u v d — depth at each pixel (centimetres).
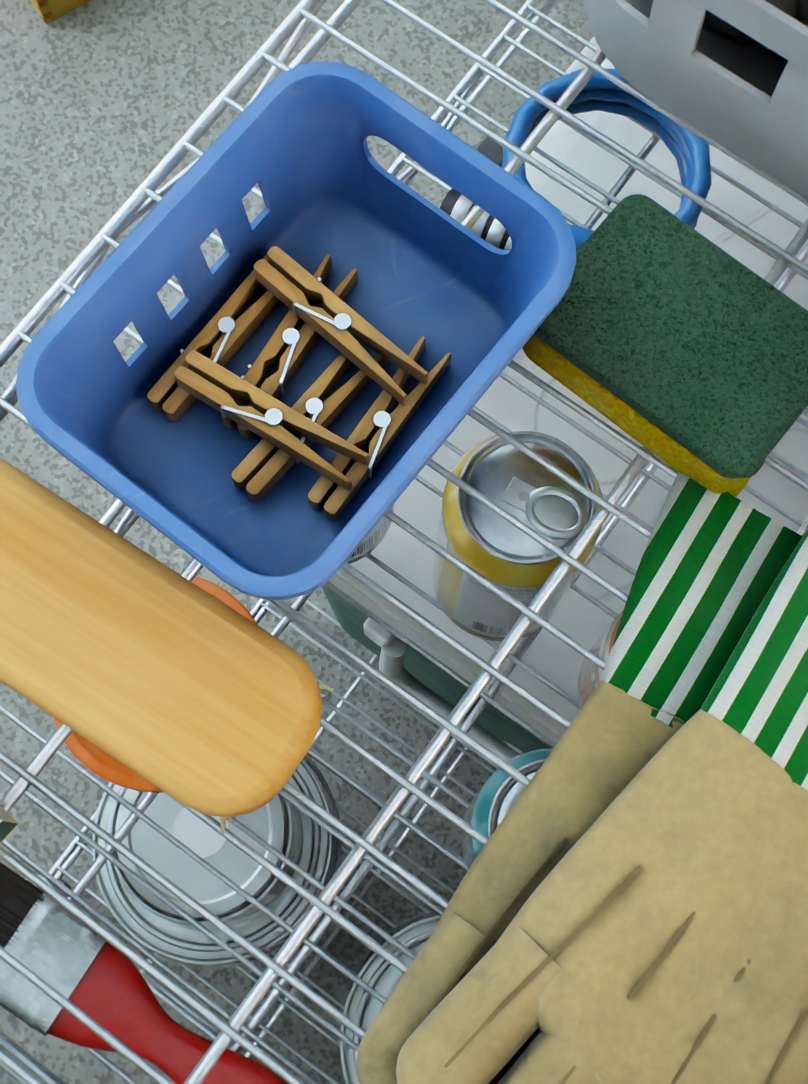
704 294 49.1
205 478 50.0
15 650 44.1
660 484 73.7
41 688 43.8
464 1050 43.0
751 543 49.4
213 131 139.9
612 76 55.0
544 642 78.4
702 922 44.2
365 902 113.0
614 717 48.0
